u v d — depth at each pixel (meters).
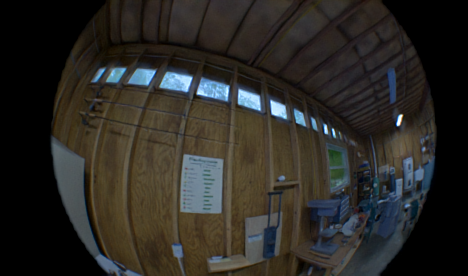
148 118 0.812
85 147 0.381
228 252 0.667
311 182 1.409
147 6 0.394
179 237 0.629
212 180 0.914
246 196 0.991
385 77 0.882
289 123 1.505
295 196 1.185
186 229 0.685
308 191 1.338
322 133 1.738
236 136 1.132
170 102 0.942
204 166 0.922
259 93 1.422
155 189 0.691
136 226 0.491
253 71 1.433
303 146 1.528
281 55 1.251
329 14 0.559
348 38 0.740
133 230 0.450
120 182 0.551
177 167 0.751
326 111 2.128
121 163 0.601
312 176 1.442
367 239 0.776
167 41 1.033
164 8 0.534
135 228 0.477
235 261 0.579
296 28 0.858
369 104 1.770
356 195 2.084
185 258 0.562
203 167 0.915
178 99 0.984
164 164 0.785
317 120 1.860
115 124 0.636
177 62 1.084
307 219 1.202
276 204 1.088
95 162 0.411
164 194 0.712
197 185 0.849
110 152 0.561
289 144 1.412
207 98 1.093
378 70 0.855
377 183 2.338
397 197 0.660
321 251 0.643
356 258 0.544
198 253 0.632
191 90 0.972
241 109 1.255
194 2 0.571
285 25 0.836
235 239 0.809
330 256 0.491
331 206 0.805
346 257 0.644
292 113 1.487
